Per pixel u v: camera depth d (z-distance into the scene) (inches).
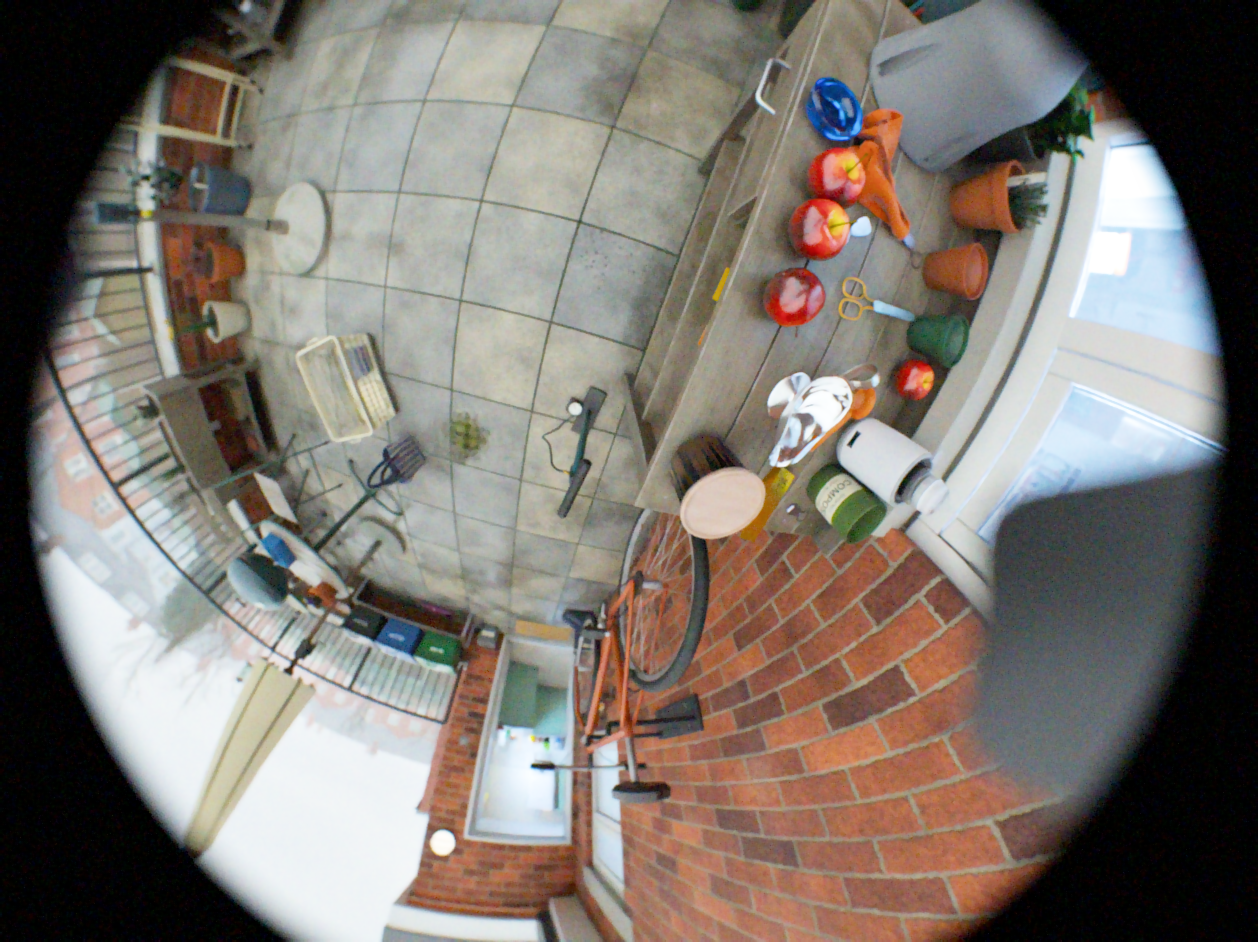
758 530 17.76
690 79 22.23
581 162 29.52
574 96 23.51
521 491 58.89
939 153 5.82
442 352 42.48
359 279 33.23
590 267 38.16
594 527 65.69
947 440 11.59
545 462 55.42
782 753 14.62
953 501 12.04
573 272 38.35
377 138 21.17
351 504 59.06
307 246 25.87
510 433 51.65
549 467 56.08
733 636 28.29
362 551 69.93
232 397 30.20
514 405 48.82
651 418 27.69
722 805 15.71
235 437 35.87
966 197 6.63
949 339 11.06
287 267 26.71
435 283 36.41
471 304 39.09
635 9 14.63
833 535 19.67
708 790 18.49
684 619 40.09
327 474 53.40
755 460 17.15
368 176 24.37
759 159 10.12
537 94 22.69
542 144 27.38
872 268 10.98
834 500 15.72
